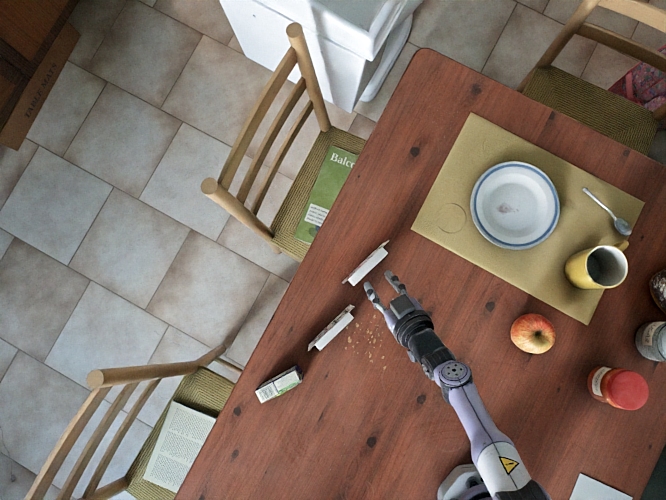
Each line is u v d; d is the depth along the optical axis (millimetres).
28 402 1754
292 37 945
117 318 1779
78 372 1761
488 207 1023
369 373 1000
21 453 1735
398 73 1854
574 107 1354
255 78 1866
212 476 986
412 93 1063
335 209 1039
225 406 1001
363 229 1033
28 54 1663
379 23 991
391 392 995
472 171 1038
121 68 1885
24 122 1824
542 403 985
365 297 1017
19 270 1808
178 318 1773
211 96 1863
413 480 975
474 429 668
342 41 1043
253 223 1163
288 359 1007
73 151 1852
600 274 1000
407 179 1042
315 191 1343
